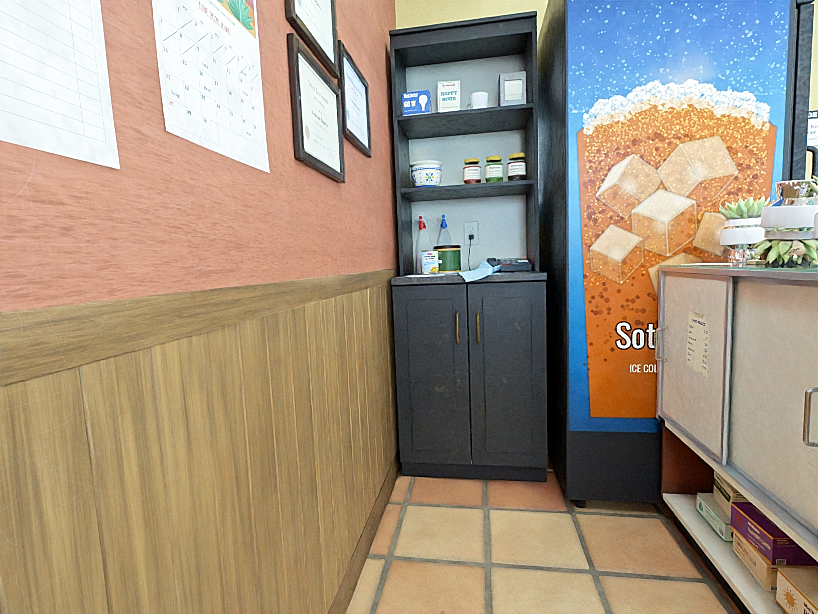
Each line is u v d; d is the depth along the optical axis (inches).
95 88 18.01
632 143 57.77
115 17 19.16
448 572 53.22
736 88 55.13
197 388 23.89
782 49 53.87
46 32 16.00
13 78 14.81
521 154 75.98
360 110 58.34
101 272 18.13
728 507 50.93
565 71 58.19
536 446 71.05
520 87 74.59
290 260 36.36
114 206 18.86
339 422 47.42
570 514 64.35
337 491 46.23
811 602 36.88
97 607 17.43
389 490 70.95
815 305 32.60
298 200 38.29
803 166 54.95
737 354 42.67
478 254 89.90
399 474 78.29
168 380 21.69
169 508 21.55
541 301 68.41
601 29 56.90
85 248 17.42
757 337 39.52
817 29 77.40
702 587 49.26
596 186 59.07
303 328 38.39
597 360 61.53
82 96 17.41
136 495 19.52
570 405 62.83
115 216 18.90
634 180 58.22
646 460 61.95
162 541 21.02
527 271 76.33
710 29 54.89
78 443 16.79
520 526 61.71
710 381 46.46
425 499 69.78
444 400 72.58
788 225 38.22
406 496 71.20
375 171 67.71
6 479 14.22
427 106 78.08
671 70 56.09
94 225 17.86
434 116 76.12
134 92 20.13
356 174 56.97
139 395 19.83
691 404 50.81
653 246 58.72
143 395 20.07
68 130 16.76
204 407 24.45
